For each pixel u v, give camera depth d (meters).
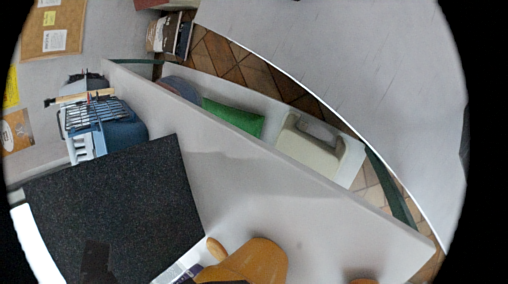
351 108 0.247
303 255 0.200
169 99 0.310
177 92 0.924
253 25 0.323
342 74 0.244
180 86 0.931
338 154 0.500
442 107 0.121
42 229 0.085
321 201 0.173
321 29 0.245
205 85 0.962
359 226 0.146
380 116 0.215
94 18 0.766
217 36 1.021
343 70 0.241
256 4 0.305
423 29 0.115
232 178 0.251
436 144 0.139
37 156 0.585
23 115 0.462
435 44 0.104
